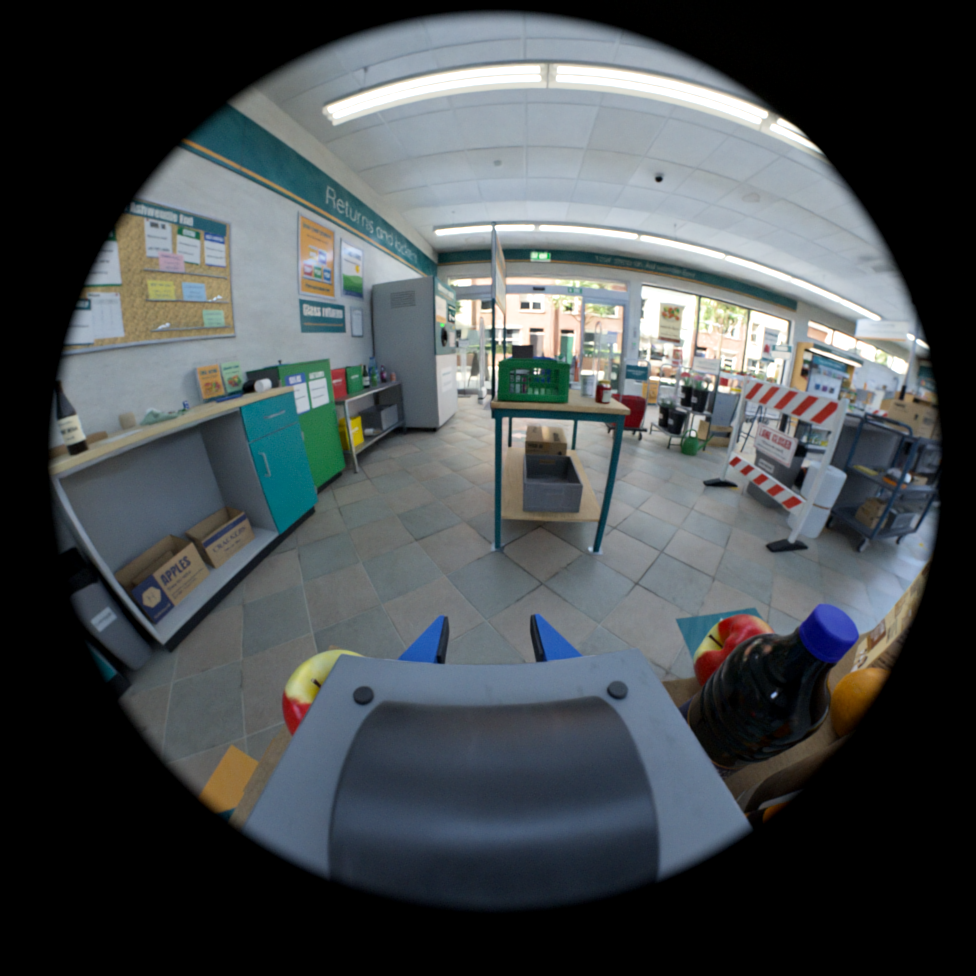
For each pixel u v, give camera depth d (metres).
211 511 1.209
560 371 1.091
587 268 4.746
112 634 0.419
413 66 0.841
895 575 0.753
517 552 1.444
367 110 0.985
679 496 1.940
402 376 3.200
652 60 0.671
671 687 0.175
